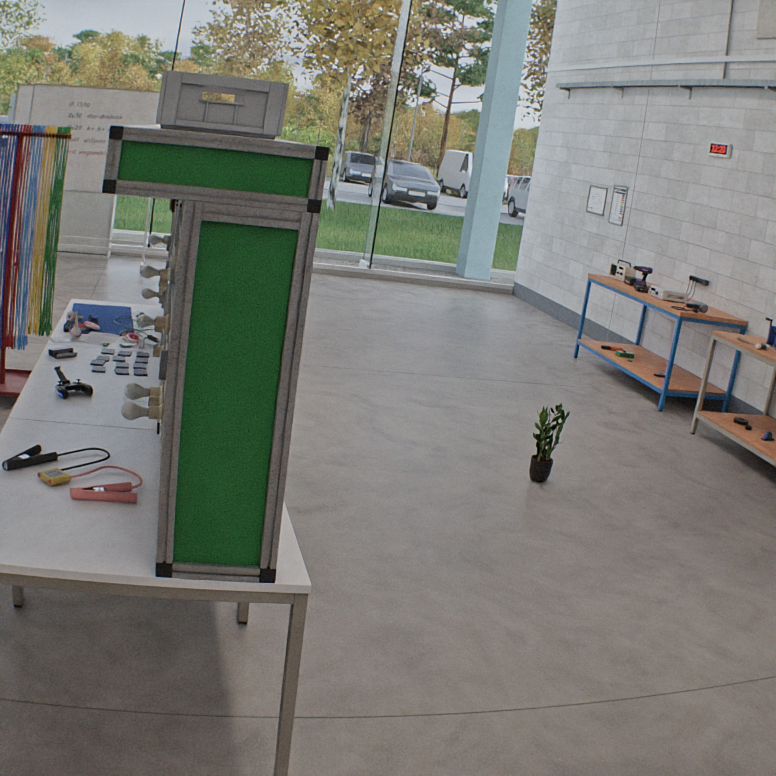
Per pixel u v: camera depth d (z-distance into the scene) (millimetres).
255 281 1880
